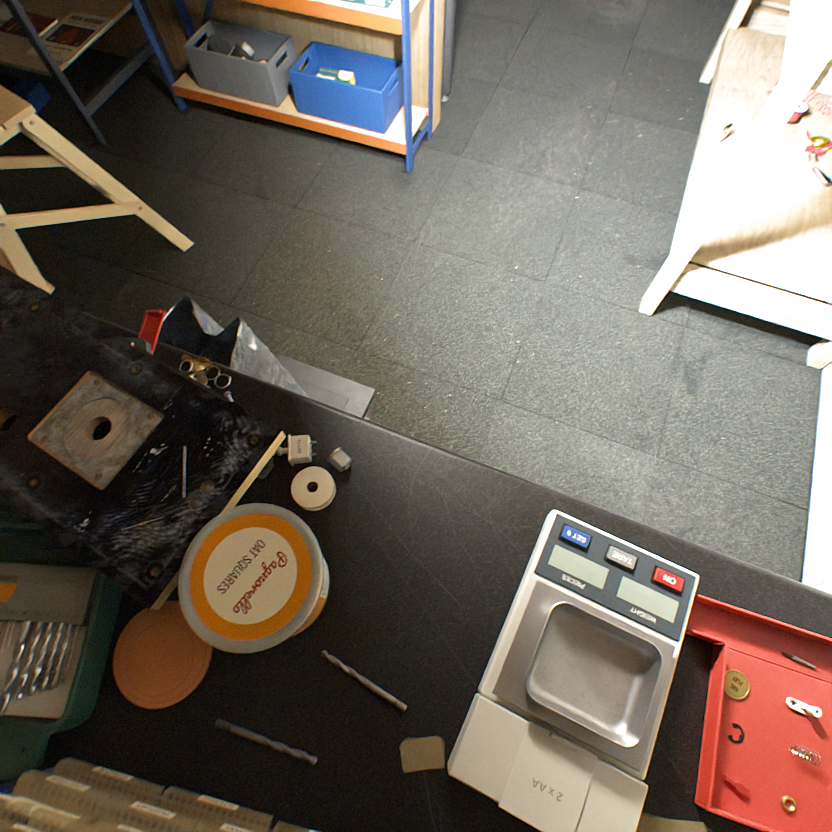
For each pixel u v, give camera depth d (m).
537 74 2.230
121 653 0.470
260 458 0.493
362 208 1.920
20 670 0.458
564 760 0.399
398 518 0.522
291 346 1.676
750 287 1.479
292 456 0.532
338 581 0.498
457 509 0.524
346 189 1.963
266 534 0.419
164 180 2.010
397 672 0.463
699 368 1.609
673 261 1.465
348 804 0.422
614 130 2.071
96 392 0.531
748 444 1.501
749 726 0.436
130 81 2.280
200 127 2.136
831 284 1.456
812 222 1.554
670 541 0.505
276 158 2.045
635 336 1.662
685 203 1.612
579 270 1.778
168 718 0.451
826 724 0.434
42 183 2.023
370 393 1.040
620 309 1.707
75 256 1.860
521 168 1.990
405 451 0.551
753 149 1.114
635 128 2.074
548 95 2.170
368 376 1.623
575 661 0.430
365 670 0.465
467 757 0.404
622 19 2.392
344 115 1.896
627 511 1.428
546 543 0.479
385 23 1.516
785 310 1.475
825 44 0.875
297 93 1.890
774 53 1.905
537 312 1.709
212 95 2.032
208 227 1.900
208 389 0.530
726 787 0.418
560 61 2.266
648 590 0.459
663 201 1.904
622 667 0.427
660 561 0.470
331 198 1.945
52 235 1.906
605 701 0.417
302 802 0.424
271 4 1.601
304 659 0.469
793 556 1.365
